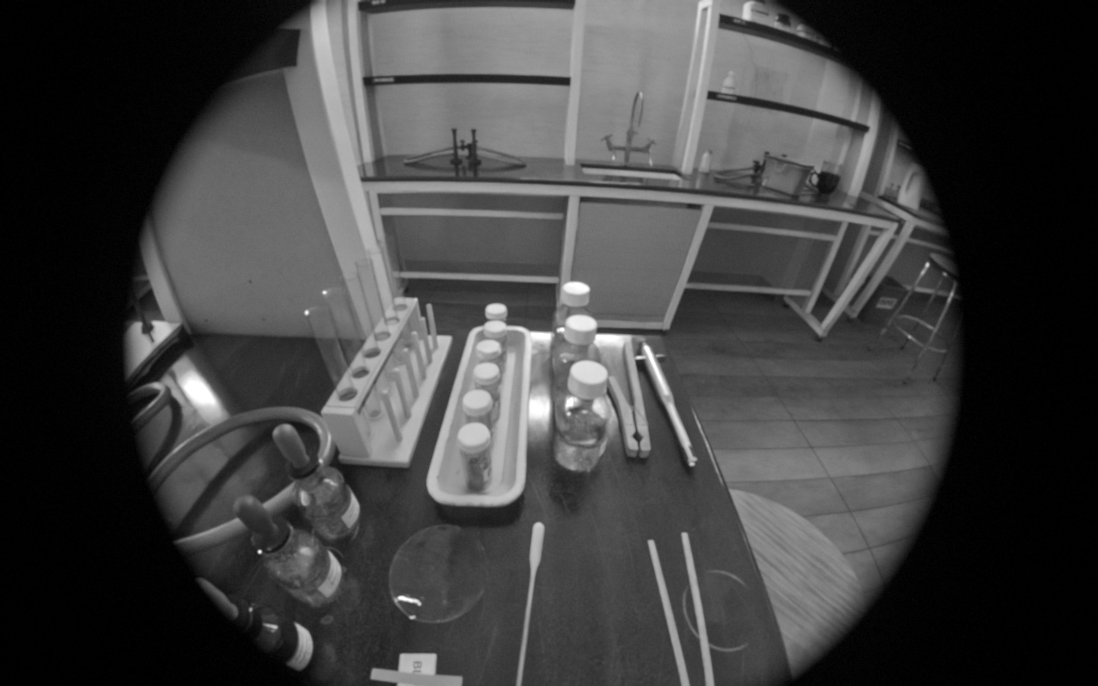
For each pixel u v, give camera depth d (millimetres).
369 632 228
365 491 319
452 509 311
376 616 237
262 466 329
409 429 368
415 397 404
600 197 1583
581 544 291
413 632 231
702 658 222
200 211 393
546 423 395
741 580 267
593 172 1753
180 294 464
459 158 1667
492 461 350
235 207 394
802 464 1315
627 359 475
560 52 1755
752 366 1801
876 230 2068
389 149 2042
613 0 1598
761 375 1746
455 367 465
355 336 512
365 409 386
